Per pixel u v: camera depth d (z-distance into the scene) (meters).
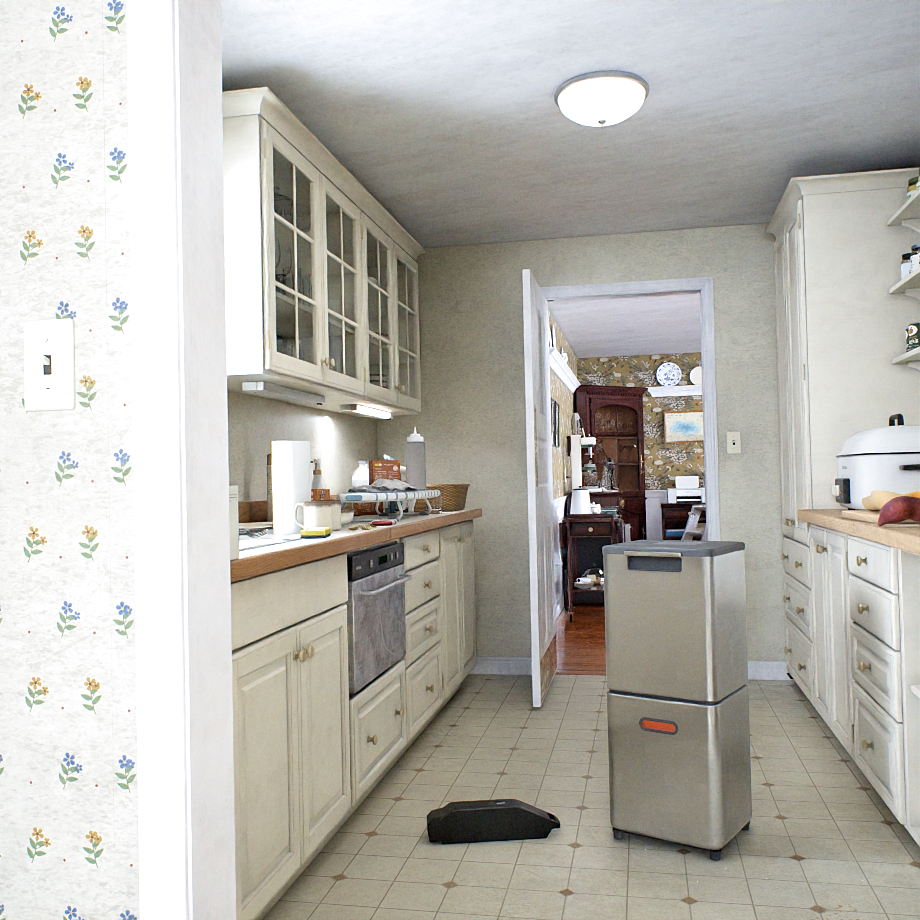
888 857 2.520
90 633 1.144
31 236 1.170
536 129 3.401
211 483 1.190
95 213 1.153
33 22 1.175
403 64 2.844
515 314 5.005
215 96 1.231
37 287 1.167
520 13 2.547
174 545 1.114
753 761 3.382
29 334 1.162
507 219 4.579
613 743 2.682
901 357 3.493
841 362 3.677
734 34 2.698
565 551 7.971
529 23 2.605
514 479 4.990
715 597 2.532
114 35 1.152
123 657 1.134
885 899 2.275
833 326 3.685
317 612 2.418
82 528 1.149
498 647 4.991
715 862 2.513
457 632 4.232
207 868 1.151
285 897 2.360
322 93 3.043
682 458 9.795
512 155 3.670
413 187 4.044
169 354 1.120
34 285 1.168
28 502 1.164
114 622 1.138
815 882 2.377
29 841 1.155
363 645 2.786
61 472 1.156
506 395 5.007
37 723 1.156
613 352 9.638
